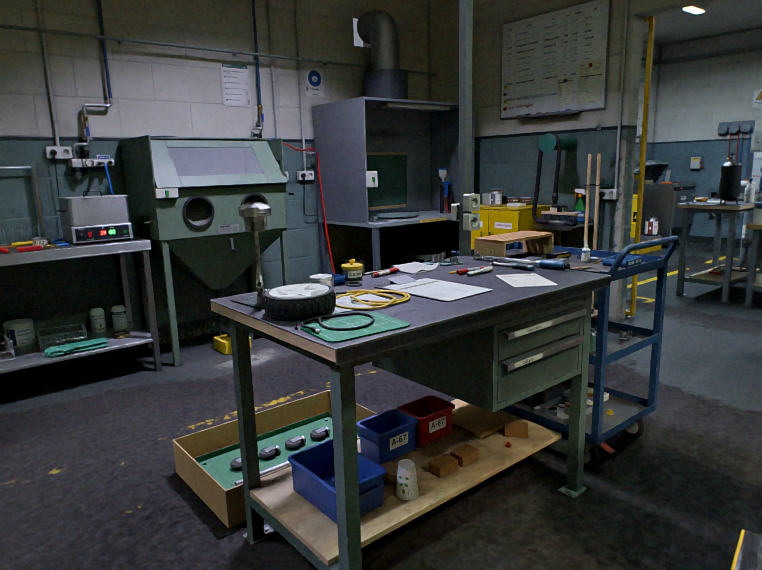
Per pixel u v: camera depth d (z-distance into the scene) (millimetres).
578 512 2062
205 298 4436
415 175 5408
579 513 2056
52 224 3698
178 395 3256
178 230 3609
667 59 8297
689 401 2977
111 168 3874
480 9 4990
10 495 2280
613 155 4262
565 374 2015
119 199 3445
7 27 3330
